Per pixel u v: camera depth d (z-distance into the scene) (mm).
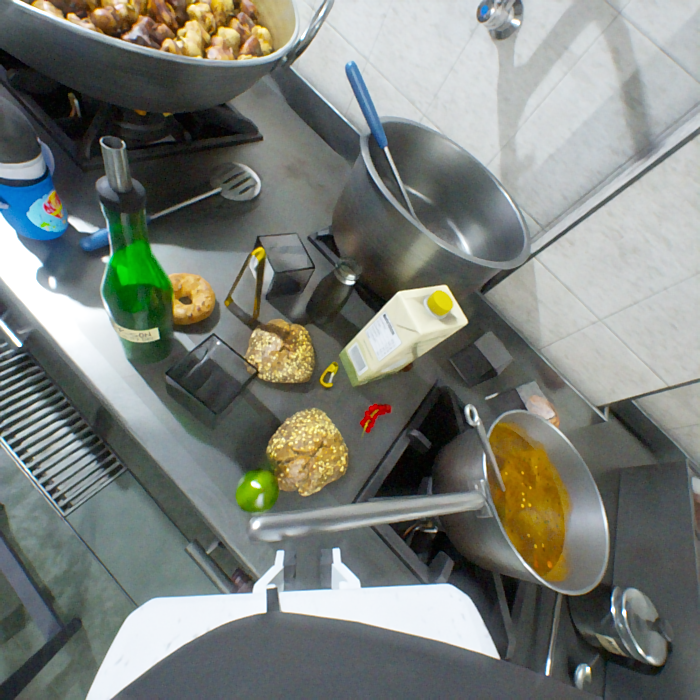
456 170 723
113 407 391
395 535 449
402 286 573
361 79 485
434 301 404
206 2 588
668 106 541
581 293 633
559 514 473
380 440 521
